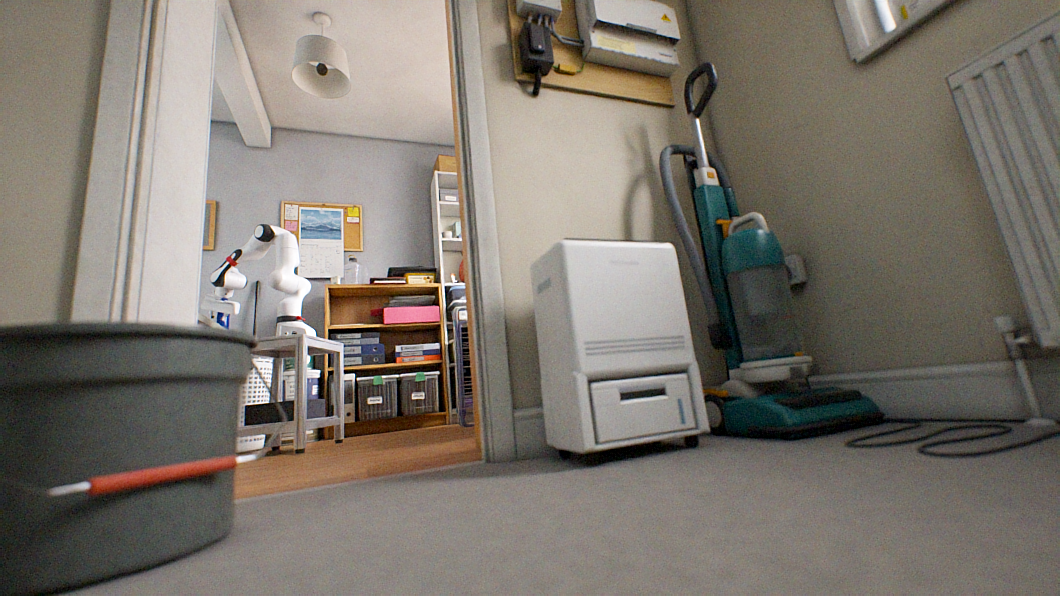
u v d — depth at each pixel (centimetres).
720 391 117.2
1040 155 81.4
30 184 91.5
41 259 89.2
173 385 58.4
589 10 149.4
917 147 107.2
